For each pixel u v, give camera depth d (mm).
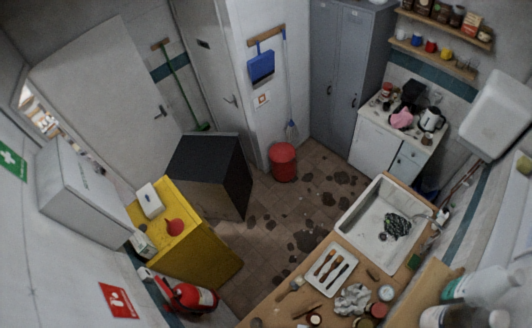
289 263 2253
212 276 1849
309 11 1735
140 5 1570
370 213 1773
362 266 1332
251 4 1351
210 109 2816
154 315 815
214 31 1555
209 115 2961
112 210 868
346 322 1166
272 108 2215
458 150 1971
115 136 1976
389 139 2022
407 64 1854
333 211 2508
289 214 2545
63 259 550
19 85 853
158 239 1240
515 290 368
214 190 1964
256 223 2525
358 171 2750
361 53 1680
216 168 1938
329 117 2546
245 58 1623
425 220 1436
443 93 1753
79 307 473
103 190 923
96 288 610
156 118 2201
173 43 2026
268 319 1223
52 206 603
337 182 2698
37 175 660
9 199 454
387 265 1535
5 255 339
